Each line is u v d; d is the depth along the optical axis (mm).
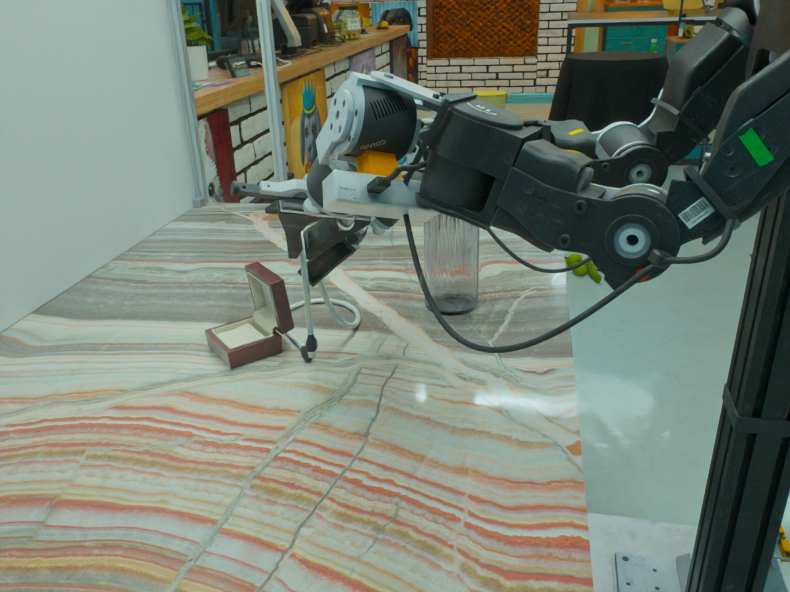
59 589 514
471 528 556
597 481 1772
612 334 2502
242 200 2201
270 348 826
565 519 562
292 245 669
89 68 1075
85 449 674
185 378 792
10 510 597
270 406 732
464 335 864
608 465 1829
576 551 530
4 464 656
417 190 530
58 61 1004
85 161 1077
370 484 611
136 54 1199
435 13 7172
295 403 735
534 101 7321
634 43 8898
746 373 644
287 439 677
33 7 948
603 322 2593
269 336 828
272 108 1302
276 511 583
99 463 653
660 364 2296
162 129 1297
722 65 670
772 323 623
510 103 7377
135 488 617
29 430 707
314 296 991
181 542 554
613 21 5128
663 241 443
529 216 473
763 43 572
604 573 898
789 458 664
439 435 673
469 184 505
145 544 554
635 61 3877
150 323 929
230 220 1339
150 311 965
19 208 942
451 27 7199
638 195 446
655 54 4103
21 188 944
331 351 838
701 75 676
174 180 1350
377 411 716
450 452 648
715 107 688
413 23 7228
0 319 918
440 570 518
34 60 955
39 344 884
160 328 914
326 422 701
